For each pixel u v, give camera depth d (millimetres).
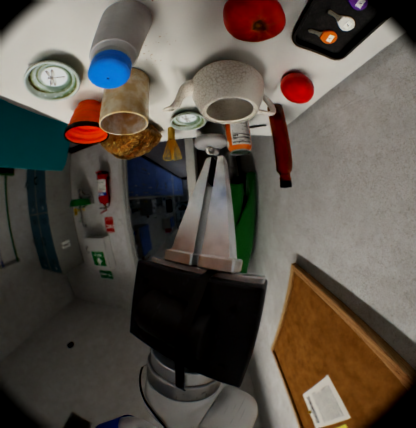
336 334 182
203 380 69
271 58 135
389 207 118
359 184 182
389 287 99
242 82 148
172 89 220
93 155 1537
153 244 4286
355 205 198
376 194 144
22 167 224
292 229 474
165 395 59
